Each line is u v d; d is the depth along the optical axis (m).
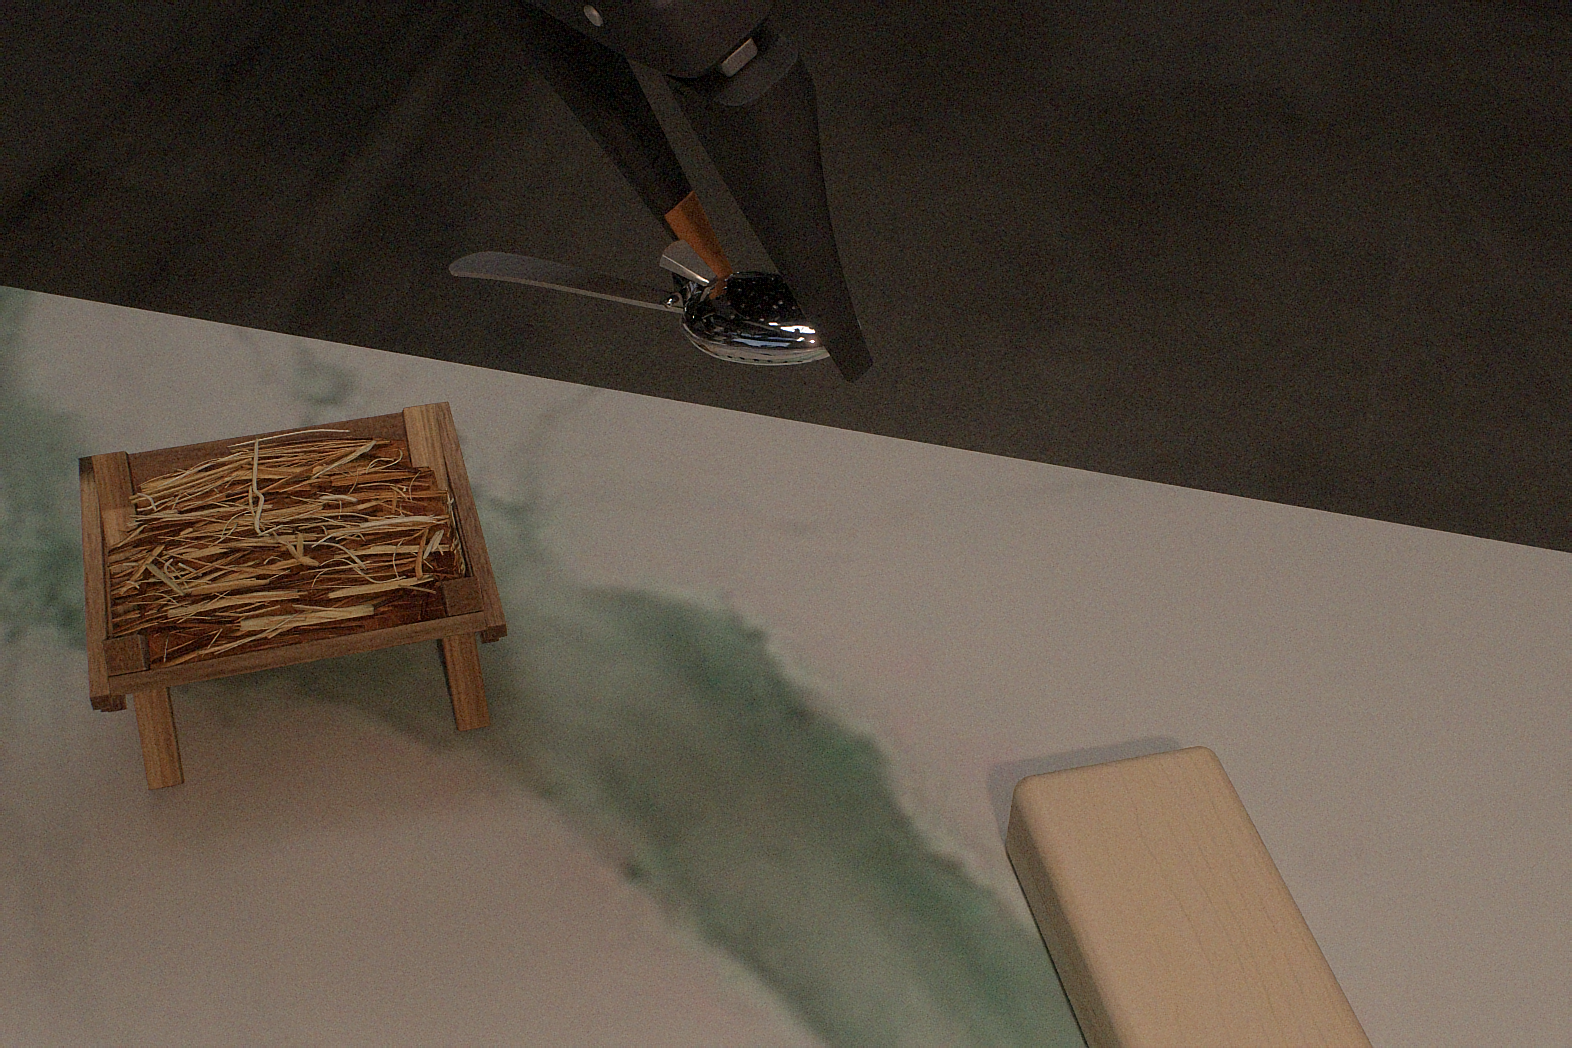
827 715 0.780
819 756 0.765
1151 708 0.787
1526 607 0.835
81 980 0.682
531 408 0.915
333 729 0.769
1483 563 0.854
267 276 2.295
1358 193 2.481
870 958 0.697
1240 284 2.331
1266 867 0.680
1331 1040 0.630
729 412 0.917
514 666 0.796
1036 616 0.824
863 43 2.727
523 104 2.588
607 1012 0.678
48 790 0.743
